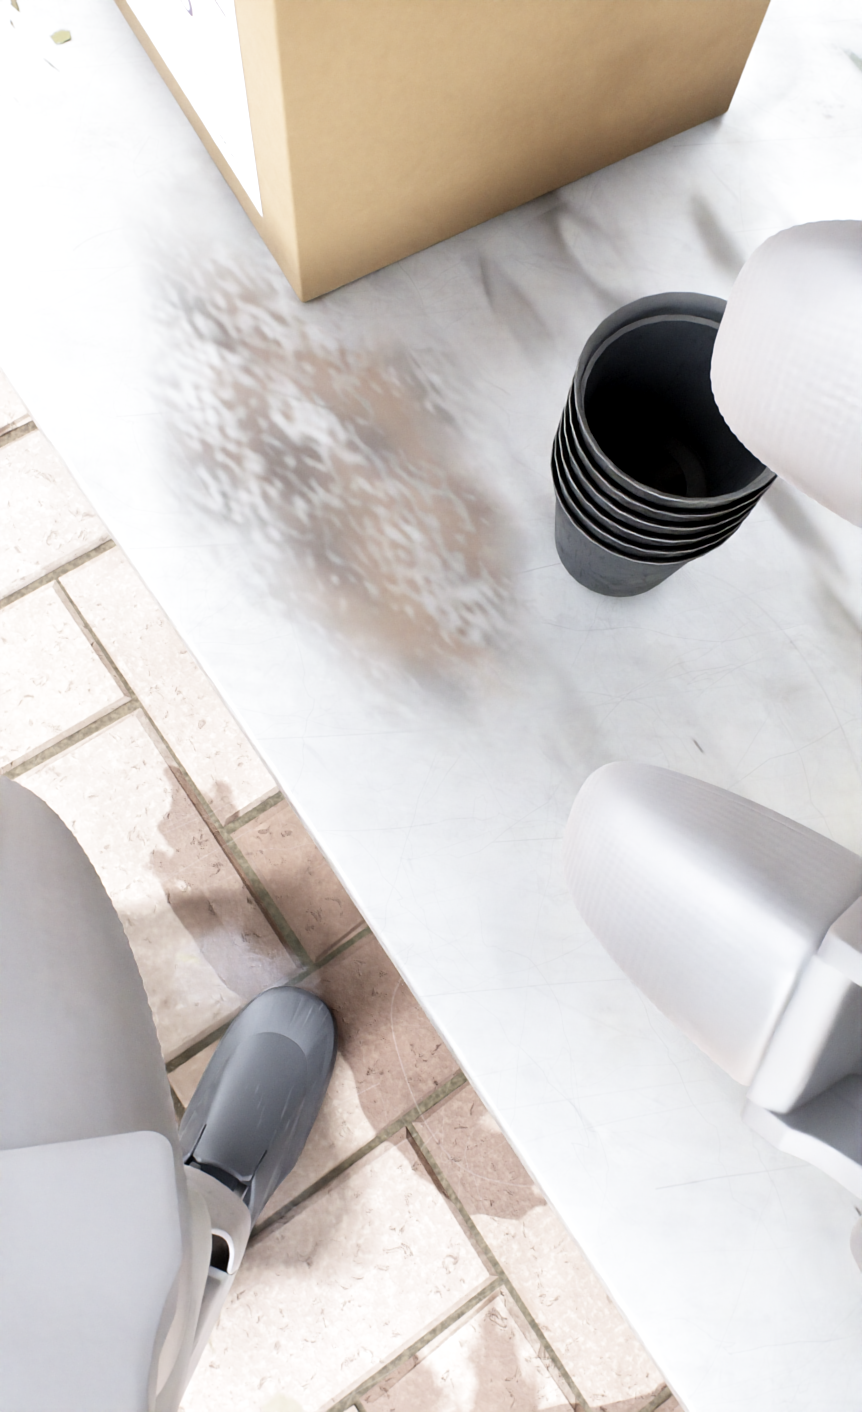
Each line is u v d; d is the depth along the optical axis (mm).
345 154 533
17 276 607
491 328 626
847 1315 502
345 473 592
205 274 618
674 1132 516
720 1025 112
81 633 803
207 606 566
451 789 551
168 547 573
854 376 86
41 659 795
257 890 762
